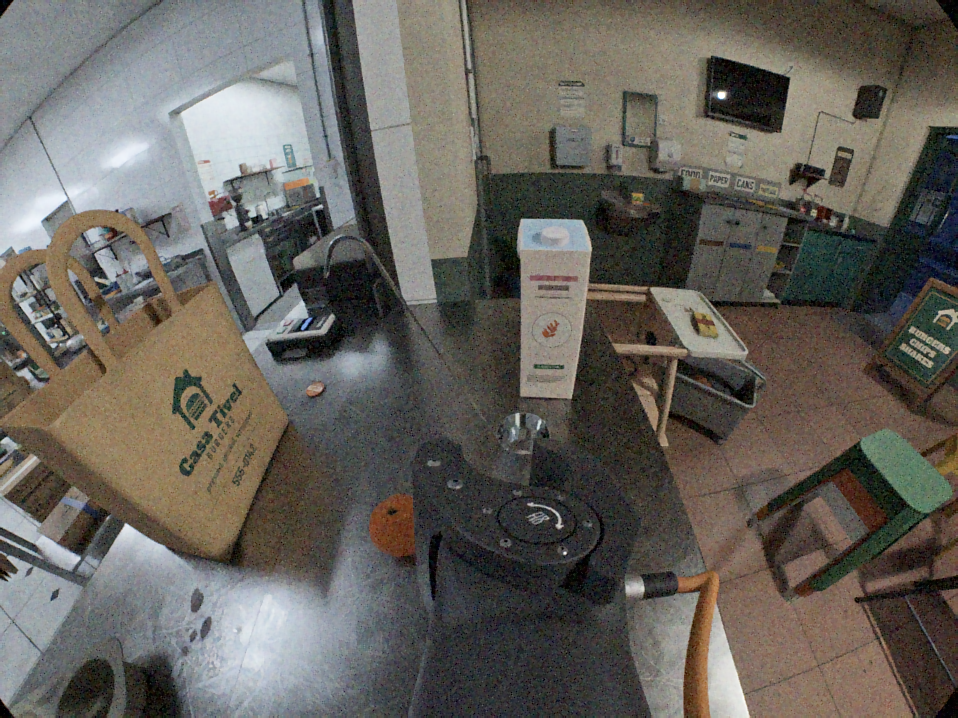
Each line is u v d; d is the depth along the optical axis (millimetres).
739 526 958
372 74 391
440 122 447
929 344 987
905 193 1356
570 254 287
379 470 338
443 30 347
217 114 2394
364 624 203
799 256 1990
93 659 121
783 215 1744
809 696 413
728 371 1337
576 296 313
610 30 1495
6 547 420
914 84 956
